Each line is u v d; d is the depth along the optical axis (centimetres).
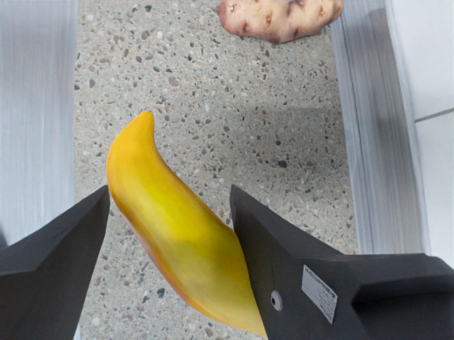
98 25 22.4
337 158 28.1
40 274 6.6
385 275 5.4
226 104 25.0
